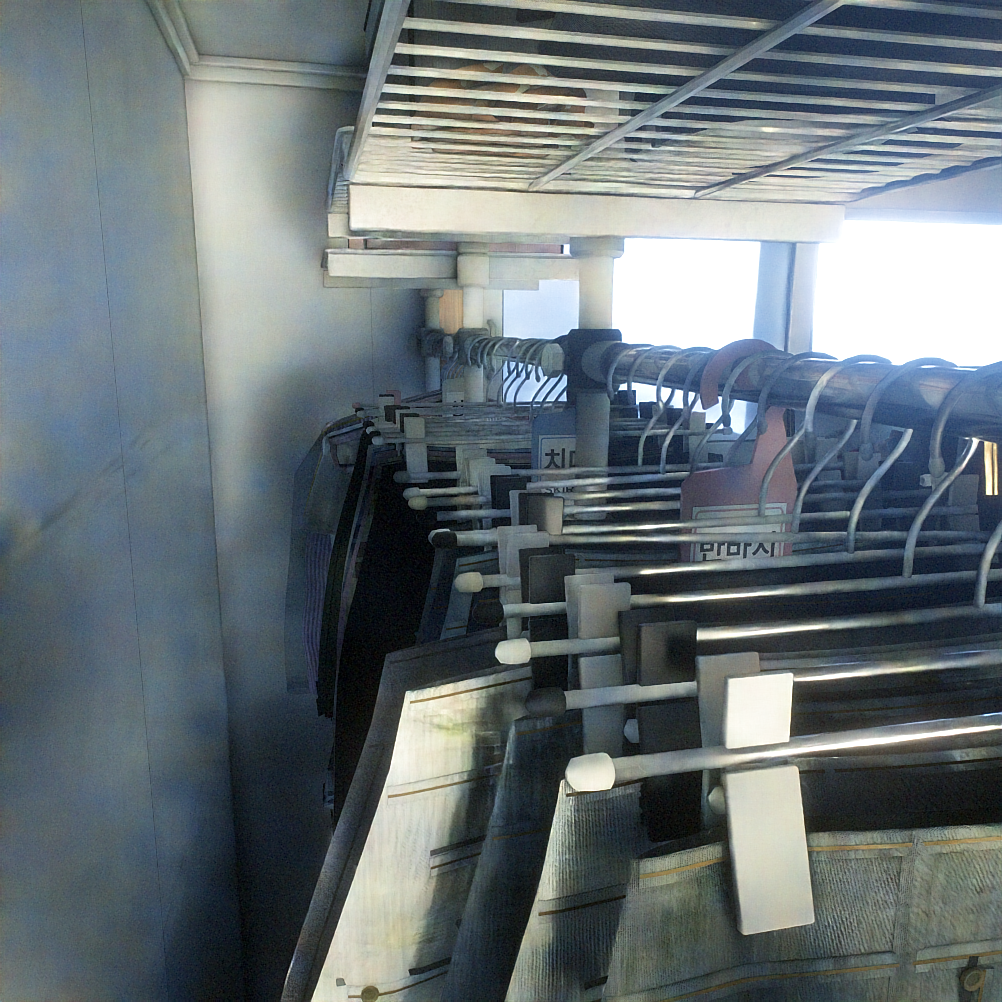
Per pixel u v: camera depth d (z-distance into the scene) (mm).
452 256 1189
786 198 656
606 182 622
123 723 792
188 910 1115
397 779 300
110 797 734
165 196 1172
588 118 424
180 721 1110
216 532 1591
